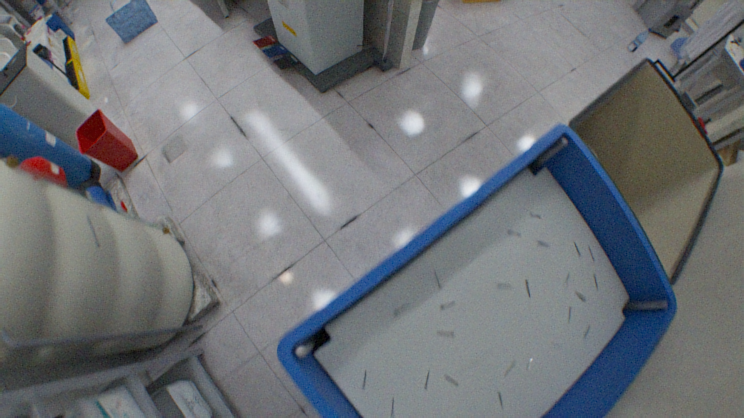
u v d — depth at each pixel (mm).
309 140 1493
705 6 1215
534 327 659
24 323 457
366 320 673
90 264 667
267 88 1548
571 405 584
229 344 1374
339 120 1504
